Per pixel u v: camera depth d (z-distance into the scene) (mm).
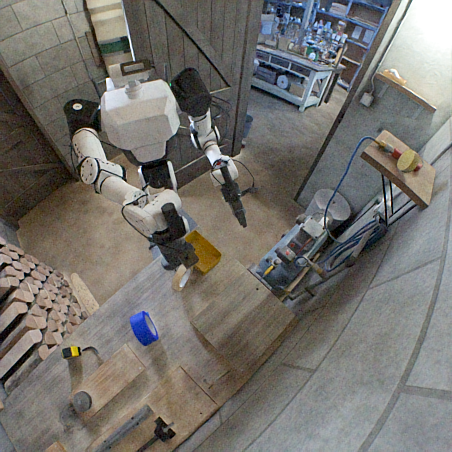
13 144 1273
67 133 1550
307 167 2257
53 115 1313
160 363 646
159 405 580
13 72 808
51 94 1158
